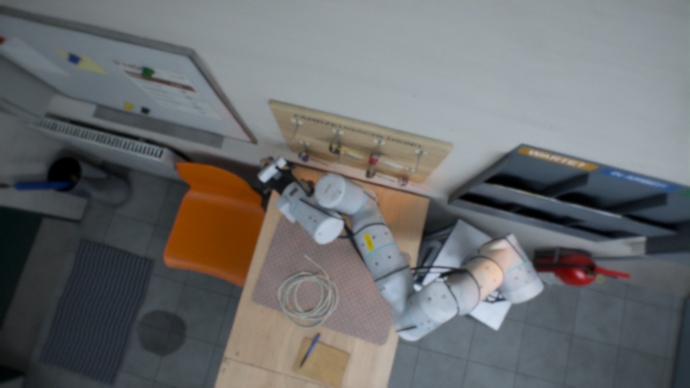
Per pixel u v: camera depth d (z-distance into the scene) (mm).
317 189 1110
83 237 2497
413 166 1145
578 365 2347
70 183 2145
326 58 702
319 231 1075
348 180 1114
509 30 507
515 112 714
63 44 922
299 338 1430
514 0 454
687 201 892
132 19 740
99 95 1291
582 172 893
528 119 727
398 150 1039
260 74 840
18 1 781
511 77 609
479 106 728
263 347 1424
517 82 618
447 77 659
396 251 1083
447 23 526
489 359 2356
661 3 401
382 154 1110
